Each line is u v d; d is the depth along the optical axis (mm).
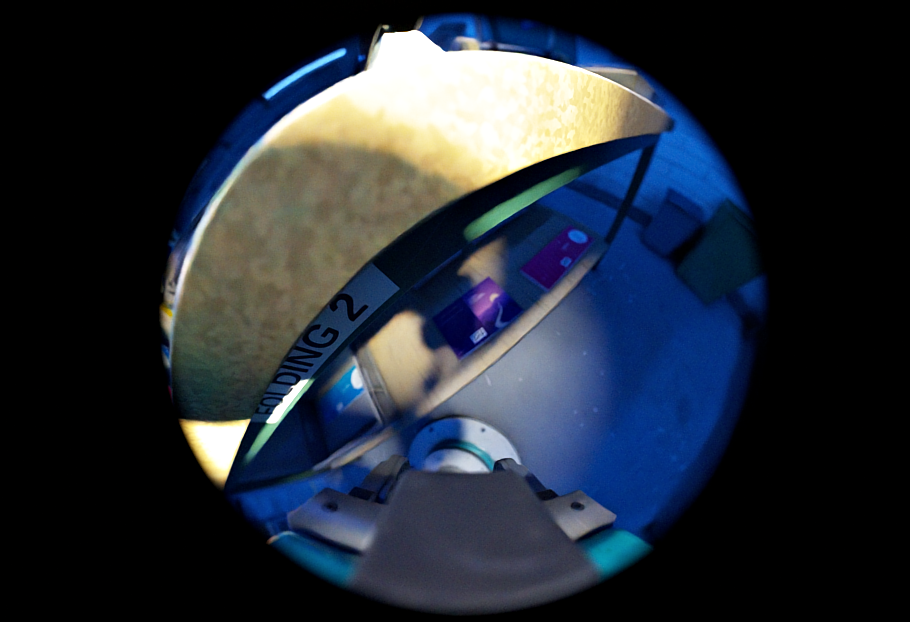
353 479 609
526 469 62
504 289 636
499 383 696
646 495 235
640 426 412
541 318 550
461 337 582
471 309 617
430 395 540
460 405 697
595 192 972
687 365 405
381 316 752
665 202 431
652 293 615
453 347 574
